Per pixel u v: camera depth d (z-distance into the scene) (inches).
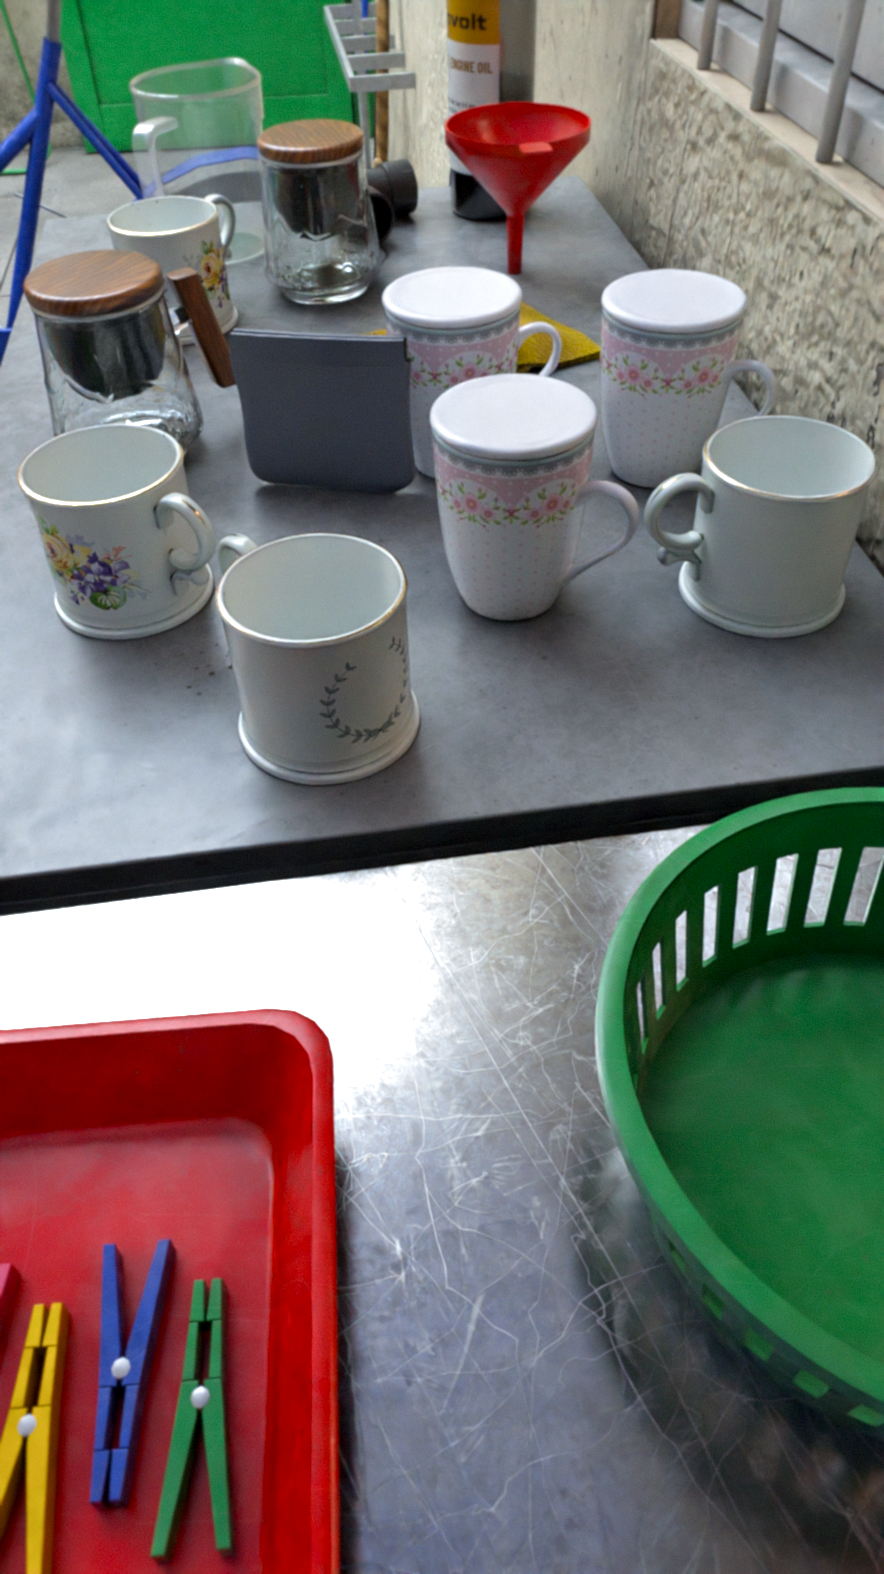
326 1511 11.25
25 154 163.84
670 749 21.27
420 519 27.38
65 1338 13.78
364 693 19.75
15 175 156.80
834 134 27.04
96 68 155.30
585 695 22.47
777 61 30.43
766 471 24.51
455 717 22.12
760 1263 14.27
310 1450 11.68
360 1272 14.46
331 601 21.98
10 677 23.49
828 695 22.23
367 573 21.17
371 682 19.69
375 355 25.58
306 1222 13.60
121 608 23.86
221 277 34.77
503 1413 13.23
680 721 21.82
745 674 22.77
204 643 24.11
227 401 32.25
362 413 26.56
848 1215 14.67
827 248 27.04
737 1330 12.89
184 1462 12.50
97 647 24.13
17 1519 12.50
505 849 20.90
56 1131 15.81
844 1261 14.25
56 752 21.78
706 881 15.72
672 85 35.87
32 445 30.74
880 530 26.19
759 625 23.54
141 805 20.67
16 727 22.35
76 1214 14.98
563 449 20.94
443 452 21.65
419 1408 13.30
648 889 14.85
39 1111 15.75
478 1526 12.43
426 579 25.55
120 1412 13.24
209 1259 14.50
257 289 38.16
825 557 22.44
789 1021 16.79
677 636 23.74
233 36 153.20
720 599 23.63
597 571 25.55
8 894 19.81
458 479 21.68
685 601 24.54
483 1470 12.81
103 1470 12.47
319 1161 13.92
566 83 48.24
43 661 23.85
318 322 36.02
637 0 38.13
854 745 21.18
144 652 23.95
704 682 22.64
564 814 20.43
